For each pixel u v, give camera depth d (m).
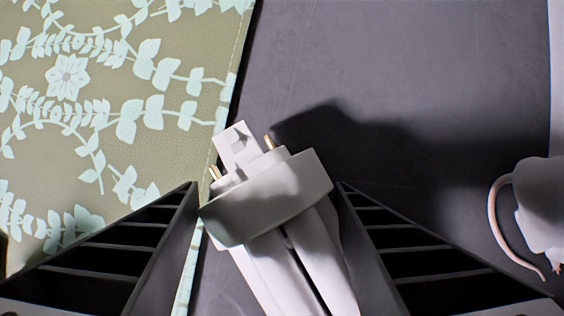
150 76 0.165
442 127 0.164
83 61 0.167
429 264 0.092
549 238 0.134
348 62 0.168
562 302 0.153
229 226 0.117
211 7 0.169
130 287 0.076
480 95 0.166
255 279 0.130
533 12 0.171
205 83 0.164
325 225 0.132
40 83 0.166
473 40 0.169
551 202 0.127
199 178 0.160
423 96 0.166
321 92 0.167
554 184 0.127
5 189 0.160
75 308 0.079
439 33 0.169
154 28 0.168
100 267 0.091
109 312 0.079
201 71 0.165
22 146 0.163
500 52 0.168
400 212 0.160
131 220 0.109
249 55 0.169
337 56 0.168
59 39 0.169
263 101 0.166
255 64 0.168
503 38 0.169
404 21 0.170
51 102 0.165
